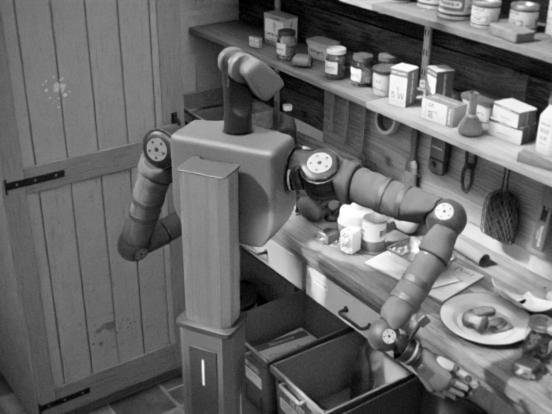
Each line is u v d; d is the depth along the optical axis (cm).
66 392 305.2
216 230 197.3
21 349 298.5
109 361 312.5
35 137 261.3
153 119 284.1
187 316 213.9
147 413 318.5
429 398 298.2
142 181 222.0
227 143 199.9
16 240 270.0
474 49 245.9
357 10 284.7
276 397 313.7
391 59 262.1
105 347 308.9
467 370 212.1
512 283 239.4
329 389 321.6
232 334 208.6
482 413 277.6
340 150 310.2
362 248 255.3
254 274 393.8
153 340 321.4
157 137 215.8
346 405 280.9
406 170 277.4
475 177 256.6
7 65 246.6
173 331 325.9
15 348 306.3
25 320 283.6
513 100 227.3
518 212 241.6
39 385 296.9
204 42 343.1
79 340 300.8
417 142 274.2
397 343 181.1
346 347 319.1
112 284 300.2
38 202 270.3
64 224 279.2
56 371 299.8
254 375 314.1
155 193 223.1
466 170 259.0
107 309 302.9
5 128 253.6
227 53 199.0
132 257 232.7
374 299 234.2
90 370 308.9
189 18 334.7
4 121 252.6
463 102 242.8
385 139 287.3
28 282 278.5
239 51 198.4
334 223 271.9
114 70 268.7
